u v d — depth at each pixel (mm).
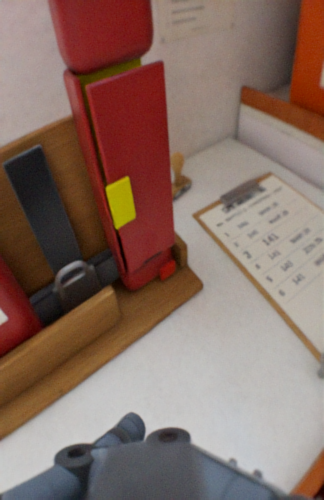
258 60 602
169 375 309
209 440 262
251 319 343
